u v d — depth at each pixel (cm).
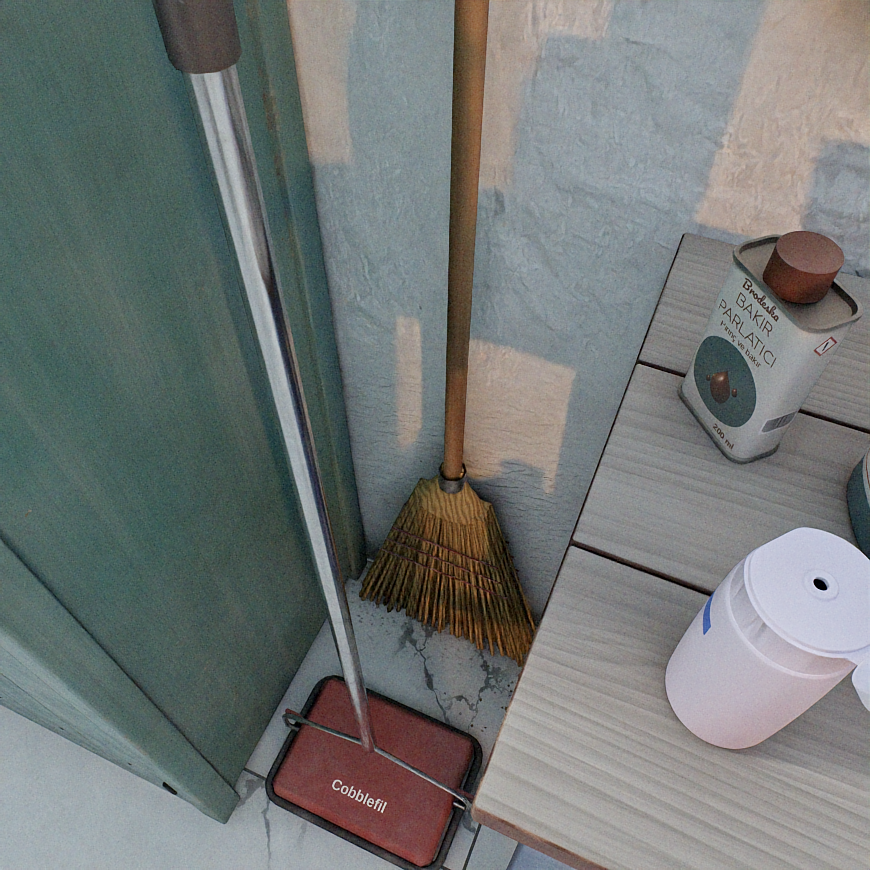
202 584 76.1
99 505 56.4
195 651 79.6
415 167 64.2
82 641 58.7
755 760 34.2
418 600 116.8
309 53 60.0
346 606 62.1
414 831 98.6
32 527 50.5
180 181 53.1
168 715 78.6
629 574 39.7
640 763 34.1
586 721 35.2
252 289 33.6
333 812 100.0
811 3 44.0
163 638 72.2
